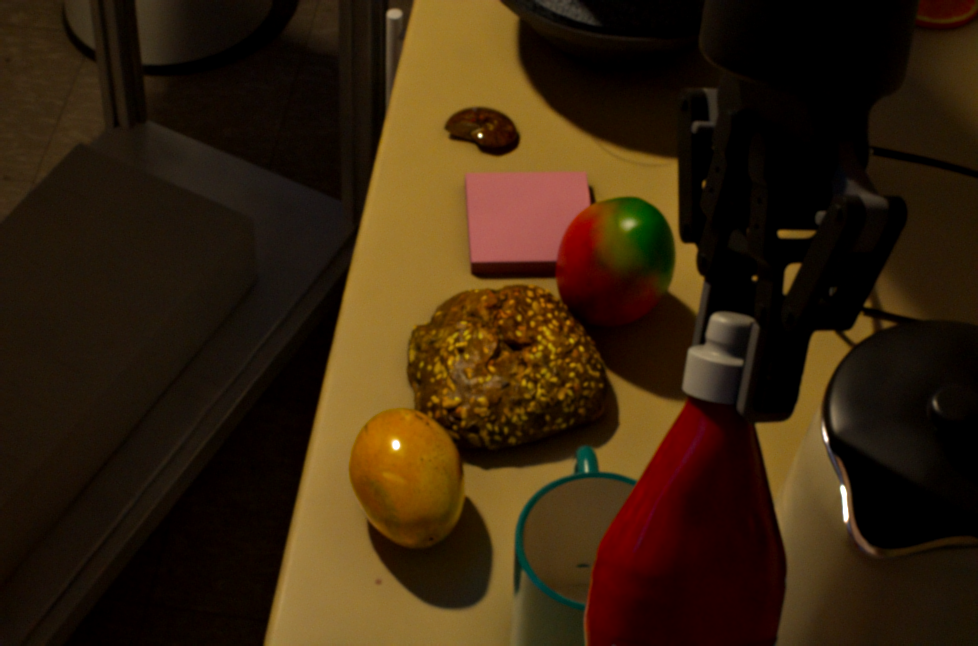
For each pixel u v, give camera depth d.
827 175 0.652
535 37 1.304
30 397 1.923
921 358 0.830
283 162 2.522
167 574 2.089
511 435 1.057
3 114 2.564
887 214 0.636
